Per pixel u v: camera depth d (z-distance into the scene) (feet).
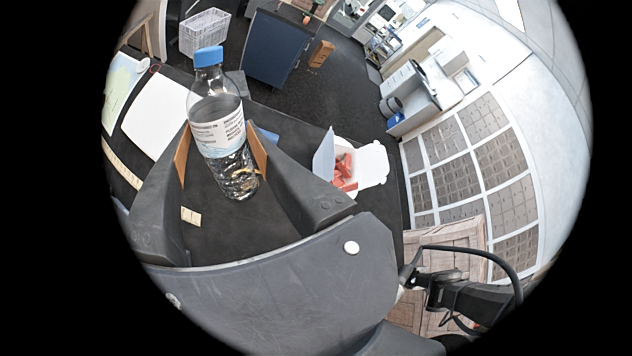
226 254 0.627
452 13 7.421
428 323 1.321
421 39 10.117
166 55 2.202
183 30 2.281
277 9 2.931
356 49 12.710
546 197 1.405
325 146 1.235
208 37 3.364
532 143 2.681
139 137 0.381
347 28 12.604
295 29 3.343
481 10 4.862
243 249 0.743
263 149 0.310
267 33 3.310
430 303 0.354
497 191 3.551
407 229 5.930
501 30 4.083
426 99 8.104
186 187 0.666
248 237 0.827
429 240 3.226
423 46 10.508
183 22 2.120
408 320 1.885
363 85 9.755
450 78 7.018
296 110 5.497
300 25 3.278
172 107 0.749
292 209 0.226
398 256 1.535
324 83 7.320
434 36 9.579
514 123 3.581
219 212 0.780
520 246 1.509
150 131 0.506
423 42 10.182
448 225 4.064
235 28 5.207
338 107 7.077
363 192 1.769
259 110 1.437
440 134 6.790
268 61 4.073
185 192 0.642
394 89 9.128
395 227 1.777
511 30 3.338
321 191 0.239
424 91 8.386
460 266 2.110
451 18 7.482
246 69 4.187
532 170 2.406
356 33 12.940
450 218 4.810
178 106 0.803
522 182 2.691
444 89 7.229
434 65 8.219
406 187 7.375
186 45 2.794
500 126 4.184
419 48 10.708
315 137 1.739
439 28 8.352
